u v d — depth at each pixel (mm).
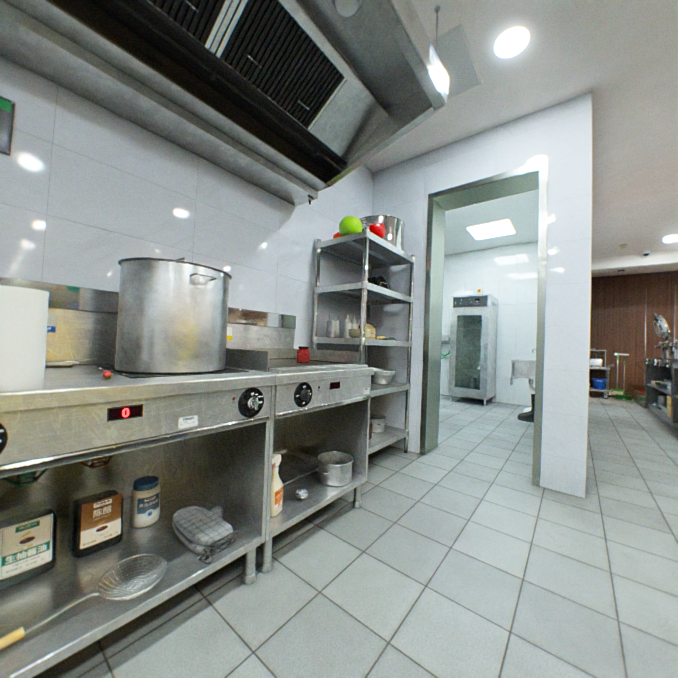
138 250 1446
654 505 1846
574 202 2026
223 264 1800
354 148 1868
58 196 1212
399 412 2789
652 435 3495
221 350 1203
